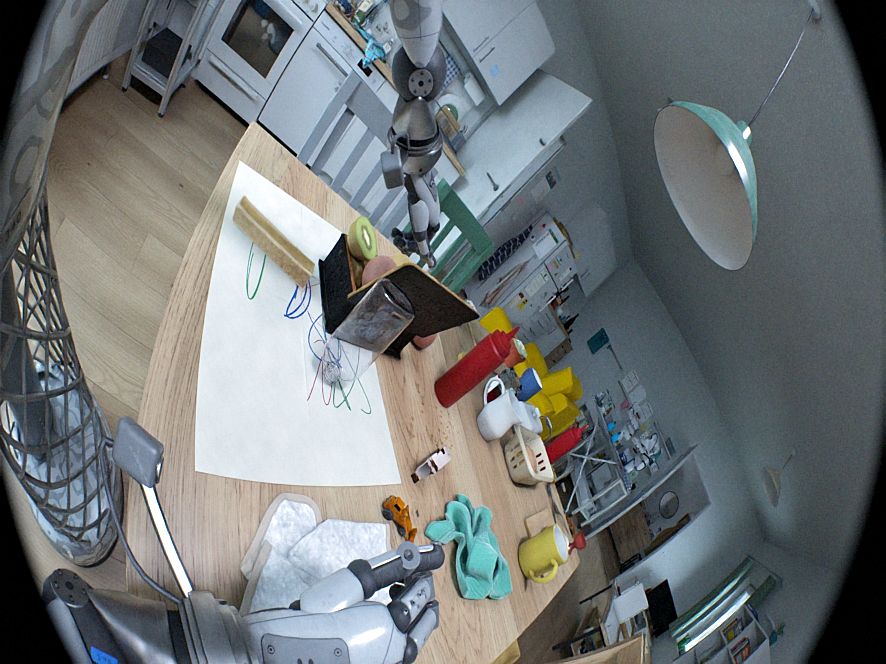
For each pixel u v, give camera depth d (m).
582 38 2.346
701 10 0.812
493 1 1.774
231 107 1.462
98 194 0.517
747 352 1.853
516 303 3.601
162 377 0.187
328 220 0.590
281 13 1.252
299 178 0.563
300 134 1.789
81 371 0.197
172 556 0.065
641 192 3.244
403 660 0.100
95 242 0.488
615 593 1.912
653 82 1.768
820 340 0.626
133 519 0.106
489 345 0.570
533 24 1.936
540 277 3.438
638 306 4.639
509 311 3.656
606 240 3.880
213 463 0.202
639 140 2.590
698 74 1.176
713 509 2.645
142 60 0.702
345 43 1.527
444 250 2.352
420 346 0.639
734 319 1.992
